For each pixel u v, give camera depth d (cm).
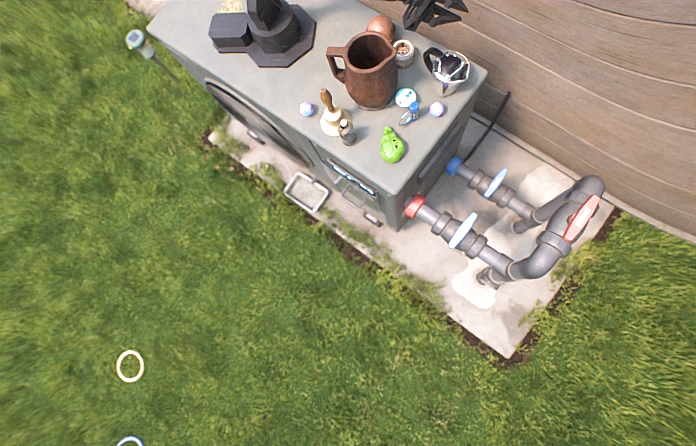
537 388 145.3
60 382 175.3
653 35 90.6
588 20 94.1
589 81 108.6
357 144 96.8
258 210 175.1
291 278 168.9
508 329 149.9
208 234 178.9
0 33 216.1
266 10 92.6
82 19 213.8
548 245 88.6
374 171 94.9
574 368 144.7
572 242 88.4
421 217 117.4
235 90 111.5
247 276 171.5
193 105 192.5
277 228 173.9
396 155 91.1
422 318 155.1
